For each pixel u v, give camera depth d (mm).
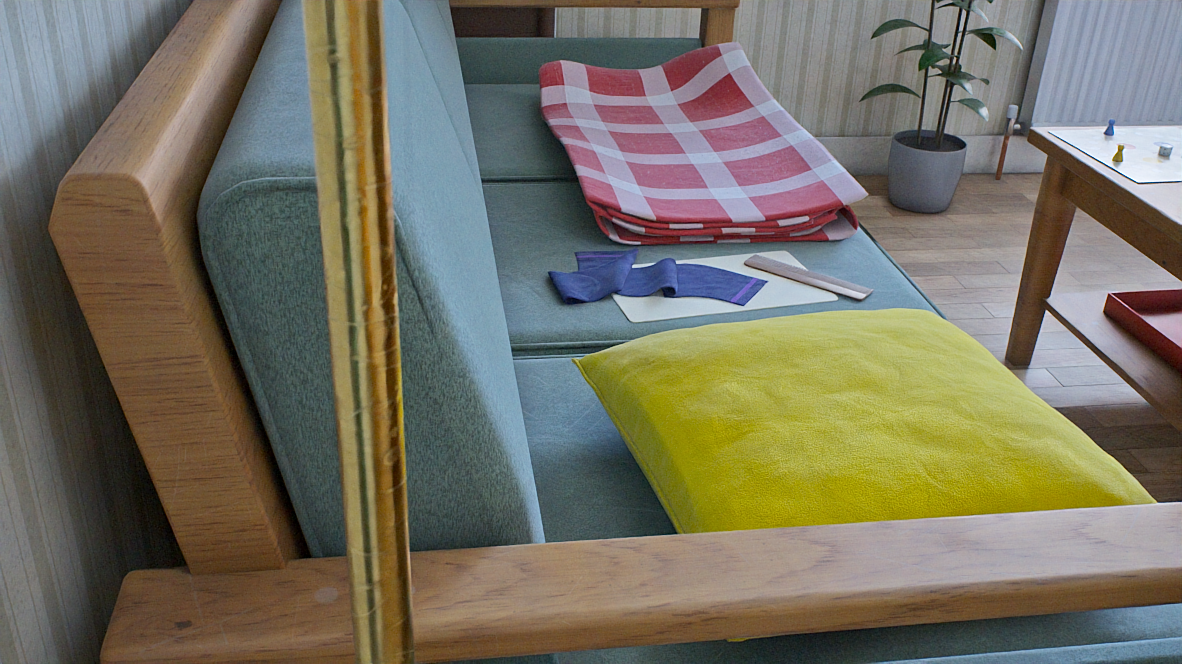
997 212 2925
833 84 3008
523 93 2222
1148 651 806
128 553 825
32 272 643
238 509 674
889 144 3102
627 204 1586
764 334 1073
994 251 2699
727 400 987
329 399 677
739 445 940
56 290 684
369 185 326
